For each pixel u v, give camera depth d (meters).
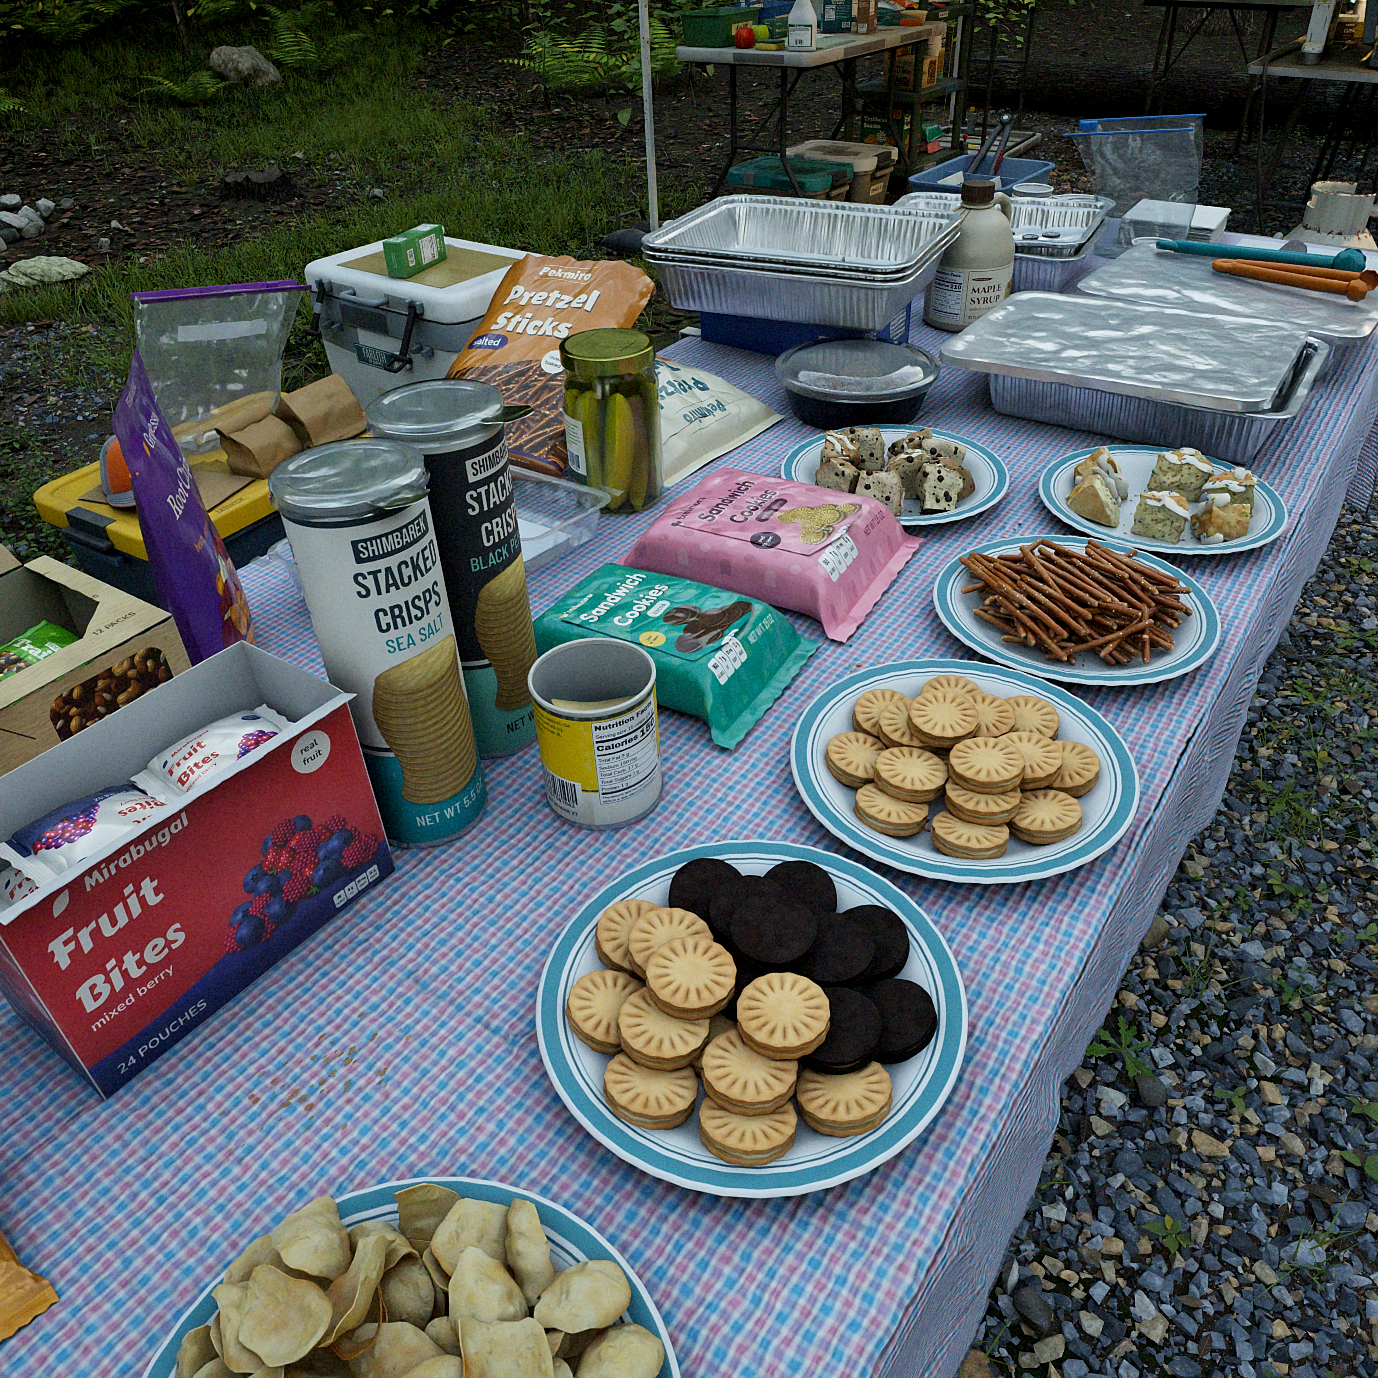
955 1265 0.498
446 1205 0.459
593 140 6.549
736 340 1.356
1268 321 1.167
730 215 1.394
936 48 5.019
